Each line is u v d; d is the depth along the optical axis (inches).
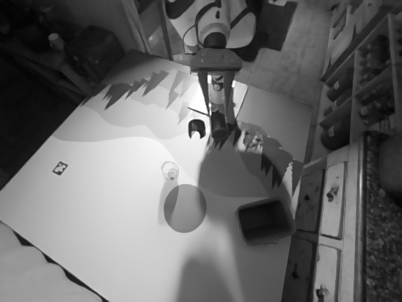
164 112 33.26
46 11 41.66
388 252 20.22
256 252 22.46
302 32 97.30
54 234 24.19
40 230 24.48
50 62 44.03
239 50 91.98
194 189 26.41
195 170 27.78
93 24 46.84
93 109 34.15
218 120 13.29
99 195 26.45
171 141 30.32
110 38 42.14
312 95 76.52
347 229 25.56
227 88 13.88
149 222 24.50
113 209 25.46
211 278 21.38
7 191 27.20
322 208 32.97
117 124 32.34
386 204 22.58
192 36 15.93
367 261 19.93
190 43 17.04
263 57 88.86
